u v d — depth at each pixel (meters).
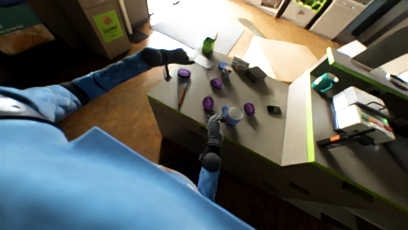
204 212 0.141
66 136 1.179
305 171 0.606
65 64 1.506
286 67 1.671
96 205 0.074
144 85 1.666
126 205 0.081
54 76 1.463
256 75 0.951
